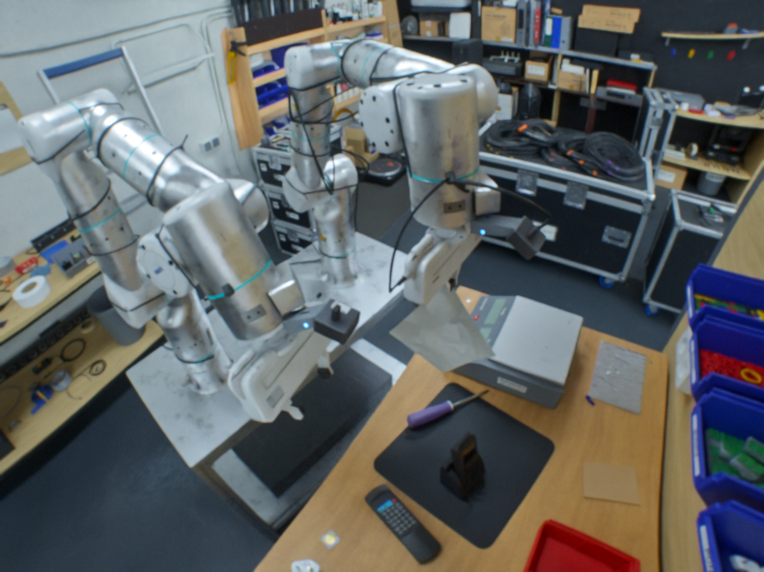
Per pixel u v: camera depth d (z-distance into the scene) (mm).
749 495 281
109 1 1784
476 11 3561
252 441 1504
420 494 722
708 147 3134
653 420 769
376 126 551
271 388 510
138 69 2079
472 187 513
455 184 489
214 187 452
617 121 3647
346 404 1627
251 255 477
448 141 462
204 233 441
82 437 1753
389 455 797
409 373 966
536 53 3670
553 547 601
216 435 937
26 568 1304
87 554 1324
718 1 2636
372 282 1363
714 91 2951
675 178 3248
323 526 682
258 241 497
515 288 2447
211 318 1278
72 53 1724
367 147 4076
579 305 2275
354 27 3679
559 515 648
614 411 807
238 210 473
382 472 767
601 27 3003
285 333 561
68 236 1860
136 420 1847
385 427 854
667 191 3293
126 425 1821
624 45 3180
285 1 2691
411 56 629
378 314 1276
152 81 2191
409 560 619
